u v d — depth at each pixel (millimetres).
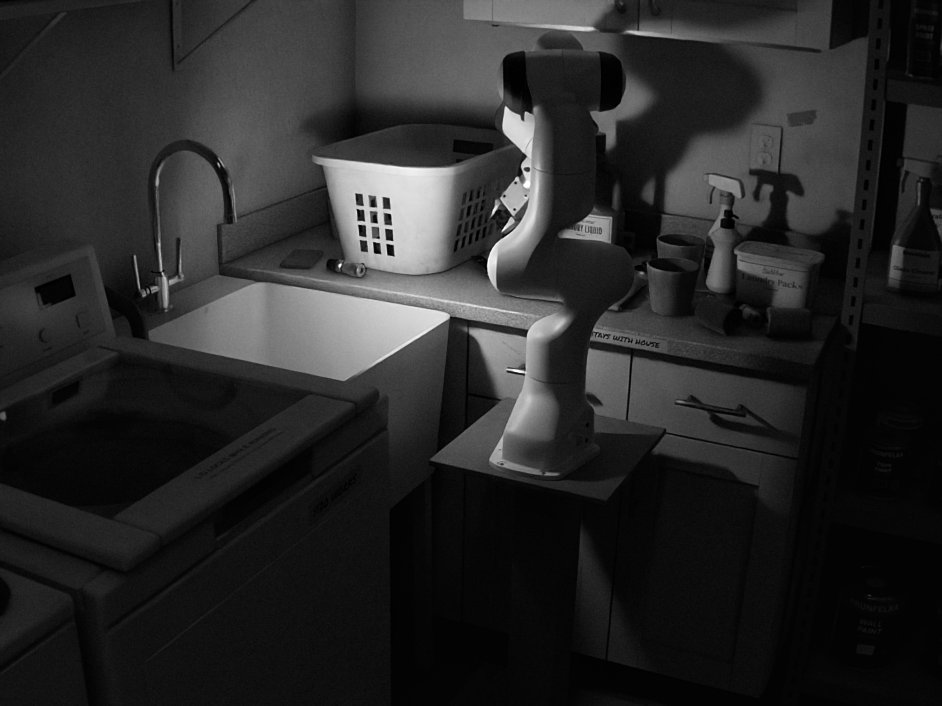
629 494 2438
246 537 1573
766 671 2442
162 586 1420
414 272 2604
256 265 2666
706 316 2287
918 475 2452
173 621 1450
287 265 2643
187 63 2449
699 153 2733
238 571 1568
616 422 2314
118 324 2341
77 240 2249
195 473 1544
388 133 2879
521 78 1969
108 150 2281
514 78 1972
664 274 2334
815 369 2162
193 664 1502
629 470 2115
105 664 1348
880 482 2372
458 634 2857
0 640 1210
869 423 2747
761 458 2281
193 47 2456
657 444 2374
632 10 2373
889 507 2355
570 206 1985
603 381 2384
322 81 2934
